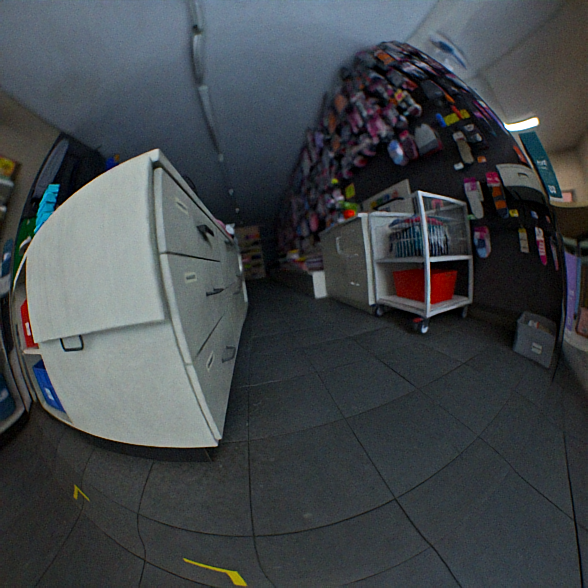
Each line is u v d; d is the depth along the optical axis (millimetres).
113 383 319
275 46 610
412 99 701
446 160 849
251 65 941
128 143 1582
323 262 2313
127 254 249
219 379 513
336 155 2079
